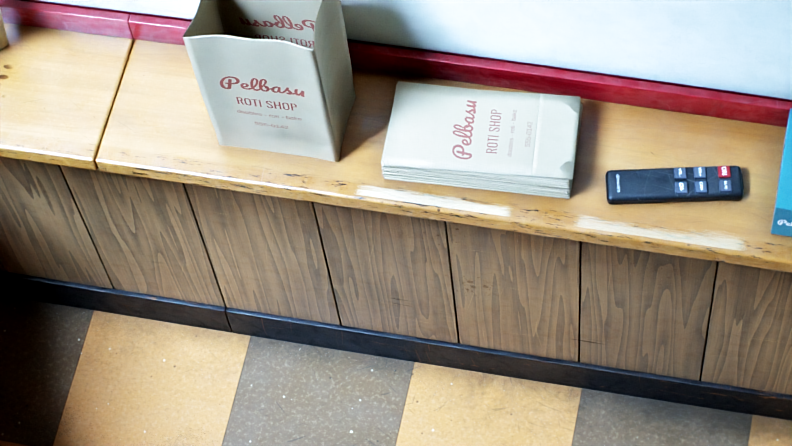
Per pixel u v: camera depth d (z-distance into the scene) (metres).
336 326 3.455
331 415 3.472
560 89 2.625
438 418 3.452
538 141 2.553
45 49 2.748
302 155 2.626
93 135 2.671
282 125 2.563
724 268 2.972
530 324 3.288
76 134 2.674
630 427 3.413
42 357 3.574
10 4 2.736
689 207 2.541
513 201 2.567
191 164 2.635
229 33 2.584
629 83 2.587
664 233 2.525
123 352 3.566
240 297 3.440
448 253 3.127
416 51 2.639
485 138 2.563
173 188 3.125
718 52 2.497
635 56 2.547
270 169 2.621
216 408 3.496
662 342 3.243
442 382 3.485
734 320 3.117
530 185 2.550
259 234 3.205
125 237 3.324
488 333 3.354
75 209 3.269
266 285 3.373
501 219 2.556
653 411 3.423
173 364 3.546
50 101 2.704
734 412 3.409
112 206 3.230
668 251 2.533
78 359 3.566
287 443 3.452
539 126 2.564
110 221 3.281
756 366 3.249
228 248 3.276
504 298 3.222
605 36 2.521
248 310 3.482
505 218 2.556
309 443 3.449
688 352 3.256
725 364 3.267
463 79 2.655
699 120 2.603
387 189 2.591
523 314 3.260
